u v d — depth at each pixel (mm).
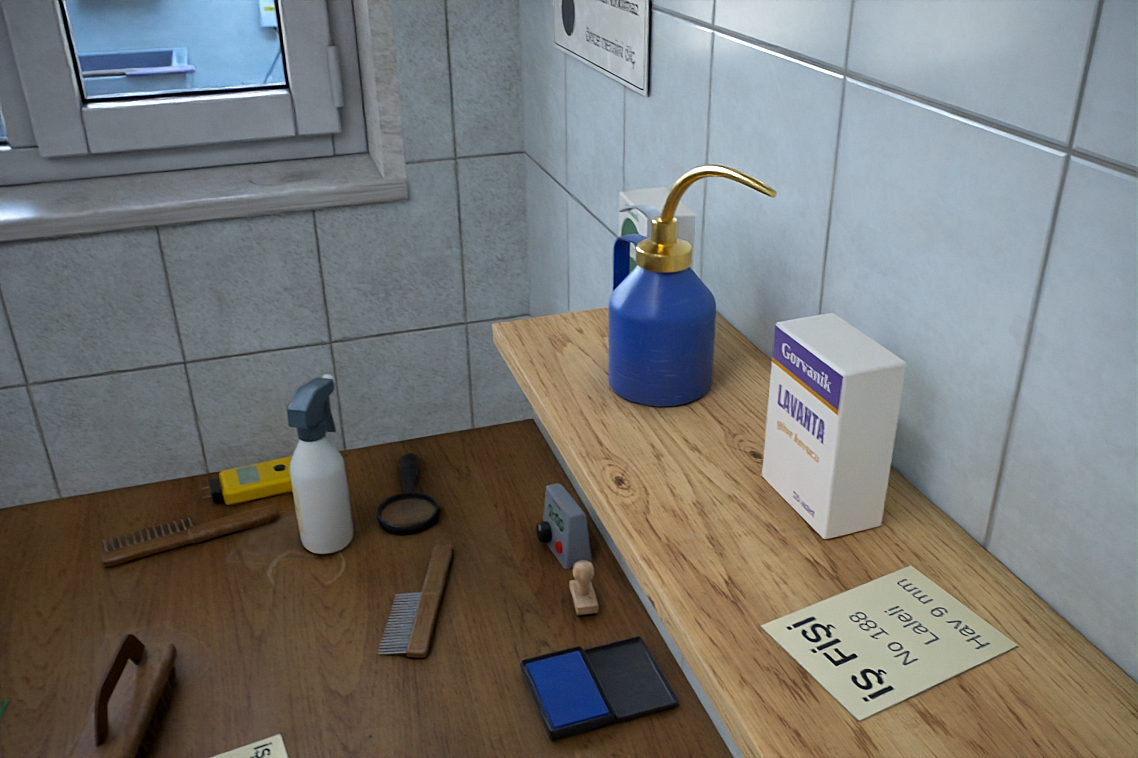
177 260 1363
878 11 615
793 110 726
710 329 734
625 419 730
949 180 576
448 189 1436
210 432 1485
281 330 1451
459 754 1037
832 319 612
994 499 582
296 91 1435
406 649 1164
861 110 647
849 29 646
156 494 1462
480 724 1072
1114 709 482
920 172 600
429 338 1528
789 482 626
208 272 1383
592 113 1141
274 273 1412
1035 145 509
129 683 1066
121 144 1395
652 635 1190
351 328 1482
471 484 1476
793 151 735
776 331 610
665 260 710
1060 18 482
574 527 1275
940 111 574
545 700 1082
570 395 763
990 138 539
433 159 1411
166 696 1102
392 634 1189
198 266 1375
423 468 1516
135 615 1231
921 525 613
